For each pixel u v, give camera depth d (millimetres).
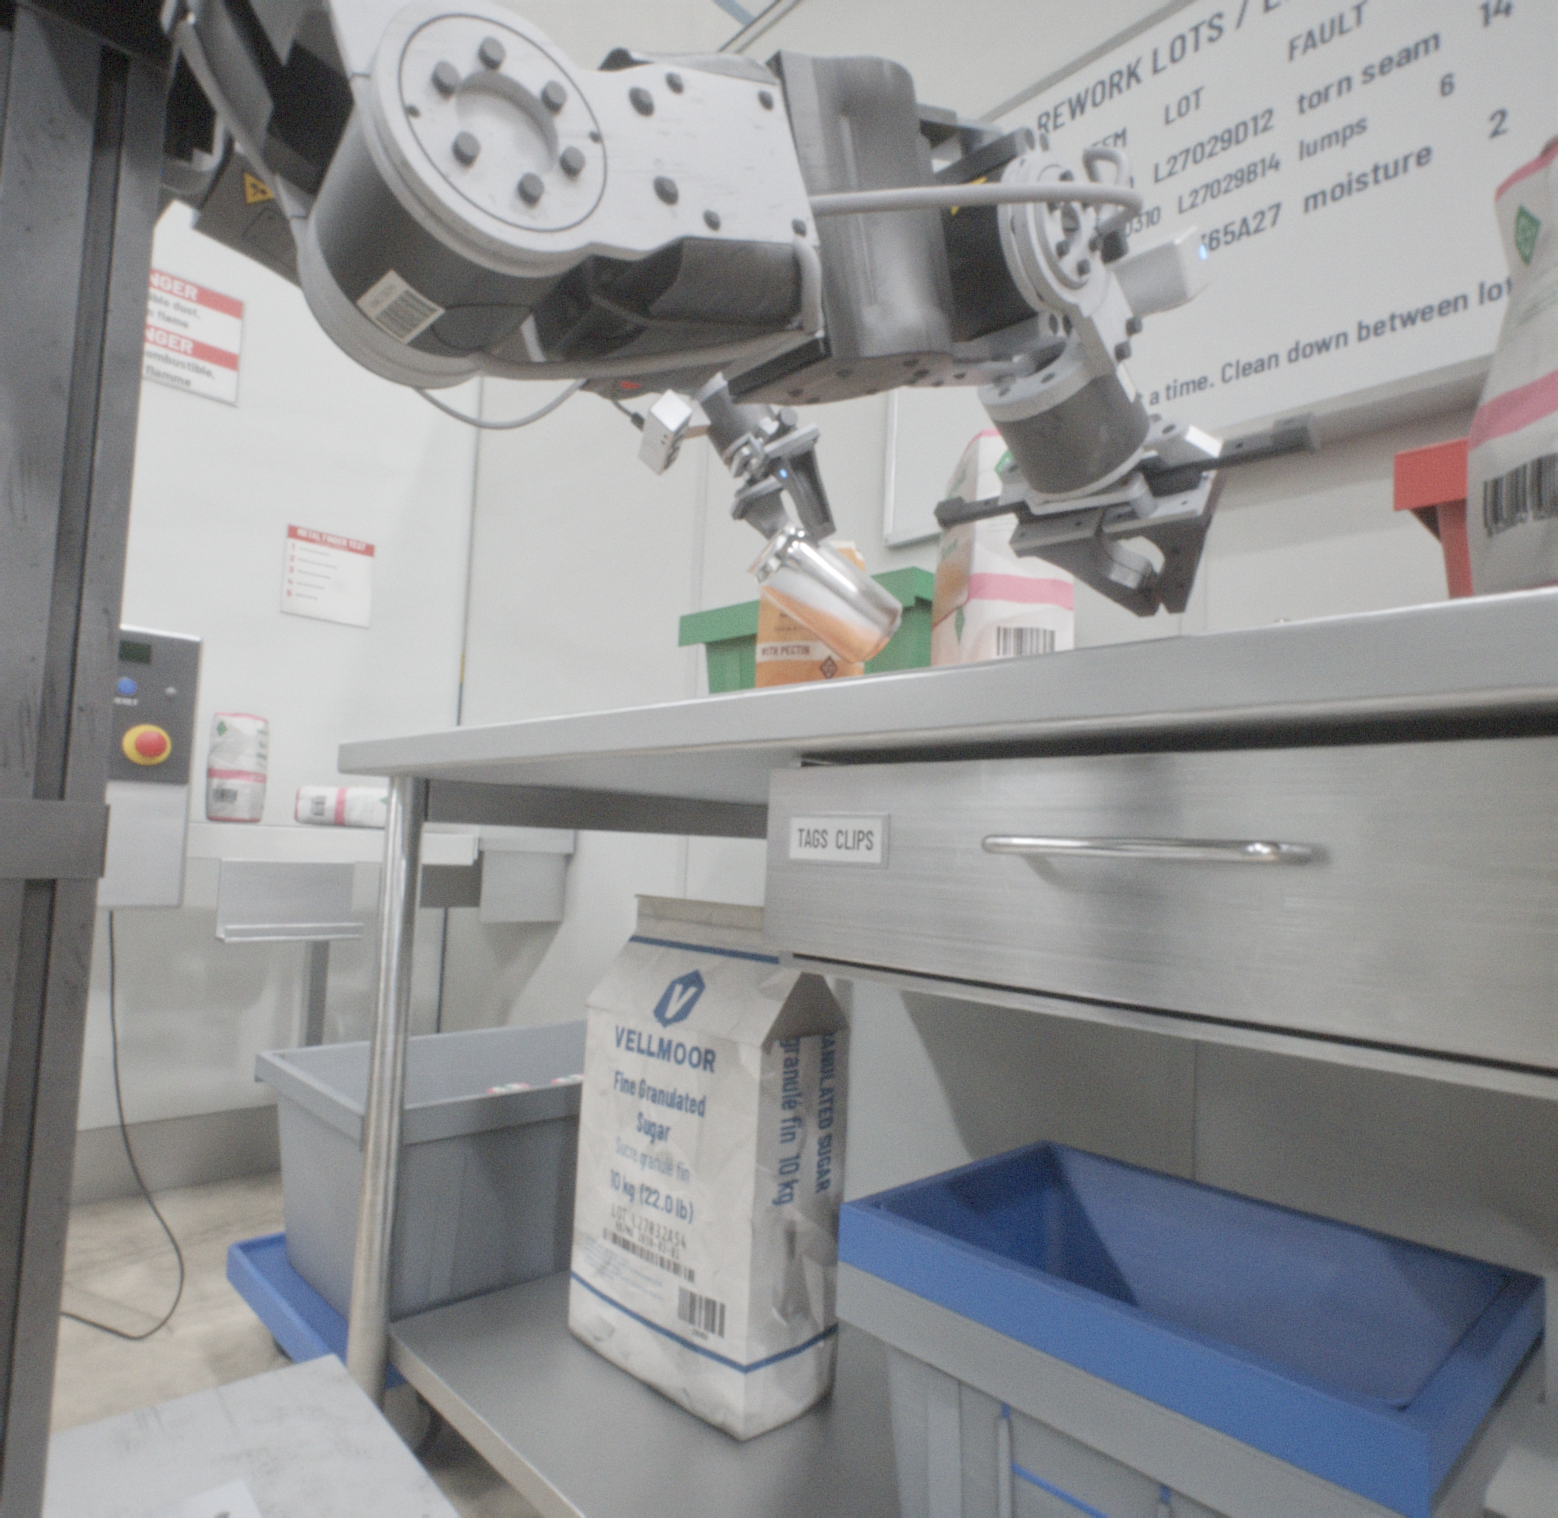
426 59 213
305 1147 1341
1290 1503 535
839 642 791
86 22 321
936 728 488
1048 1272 931
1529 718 353
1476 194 977
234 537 2195
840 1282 776
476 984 2375
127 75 337
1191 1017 447
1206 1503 566
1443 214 996
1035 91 1366
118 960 2035
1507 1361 611
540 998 2160
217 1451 505
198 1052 2132
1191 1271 849
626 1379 985
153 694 1486
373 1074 1043
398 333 259
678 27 3080
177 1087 2104
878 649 794
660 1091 986
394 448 2444
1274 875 401
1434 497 706
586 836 2078
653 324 276
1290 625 371
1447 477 702
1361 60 1064
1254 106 1145
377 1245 1033
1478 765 354
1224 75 1174
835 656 857
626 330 285
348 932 1730
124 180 328
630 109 243
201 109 427
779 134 271
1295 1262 794
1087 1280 913
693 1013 985
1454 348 980
